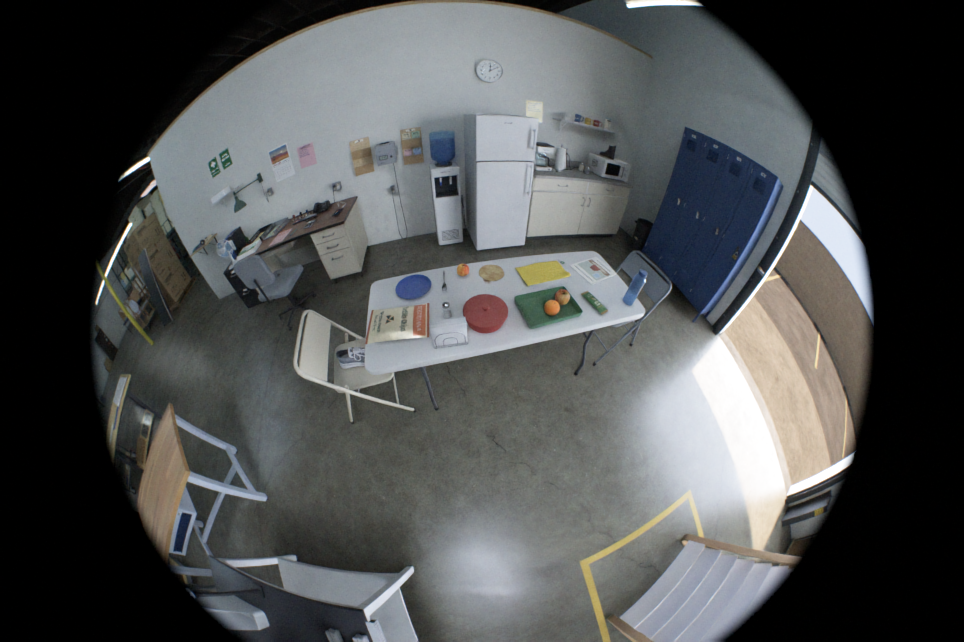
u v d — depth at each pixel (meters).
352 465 1.303
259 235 1.992
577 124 2.130
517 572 0.911
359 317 2.110
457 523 1.123
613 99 1.800
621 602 0.643
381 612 0.559
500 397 1.654
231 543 0.604
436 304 1.181
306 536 0.912
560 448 1.415
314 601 0.298
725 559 0.395
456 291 1.238
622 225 3.358
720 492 0.973
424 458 1.378
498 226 2.496
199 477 0.485
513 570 0.922
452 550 1.009
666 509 1.031
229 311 2.222
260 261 1.346
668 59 0.914
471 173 2.131
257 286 1.494
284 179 1.775
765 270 1.150
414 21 0.842
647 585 0.680
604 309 1.154
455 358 1.019
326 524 1.008
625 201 2.578
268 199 1.847
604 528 1.042
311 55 0.772
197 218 1.362
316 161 1.803
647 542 0.909
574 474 1.298
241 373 1.647
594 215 2.704
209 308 2.296
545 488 1.255
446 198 2.345
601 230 2.923
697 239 1.788
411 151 2.096
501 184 2.105
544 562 0.943
